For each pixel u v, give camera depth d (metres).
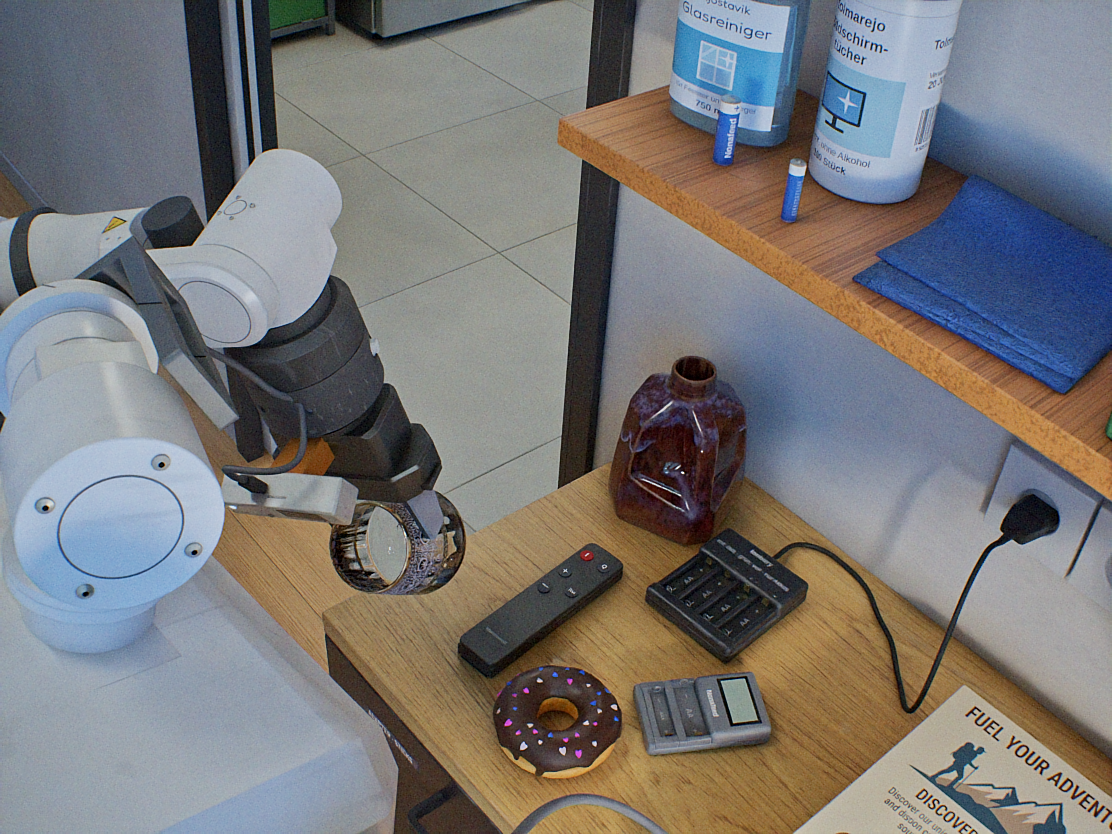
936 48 0.763
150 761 0.398
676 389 1.079
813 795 0.940
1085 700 0.977
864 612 1.089
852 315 0.751
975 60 0.835
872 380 1.037
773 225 0.802
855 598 1.102
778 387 1.133
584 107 3.605
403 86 3.649
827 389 1.083
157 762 0.398
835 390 1.076
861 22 0.761
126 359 0.404
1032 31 0.790
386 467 0.839
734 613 1.053
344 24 3.996
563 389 2.592
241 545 2.197
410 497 0.855
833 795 0.941
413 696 0.992
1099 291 0.736
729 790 0.941
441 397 2.548
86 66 2.307
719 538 1.113
